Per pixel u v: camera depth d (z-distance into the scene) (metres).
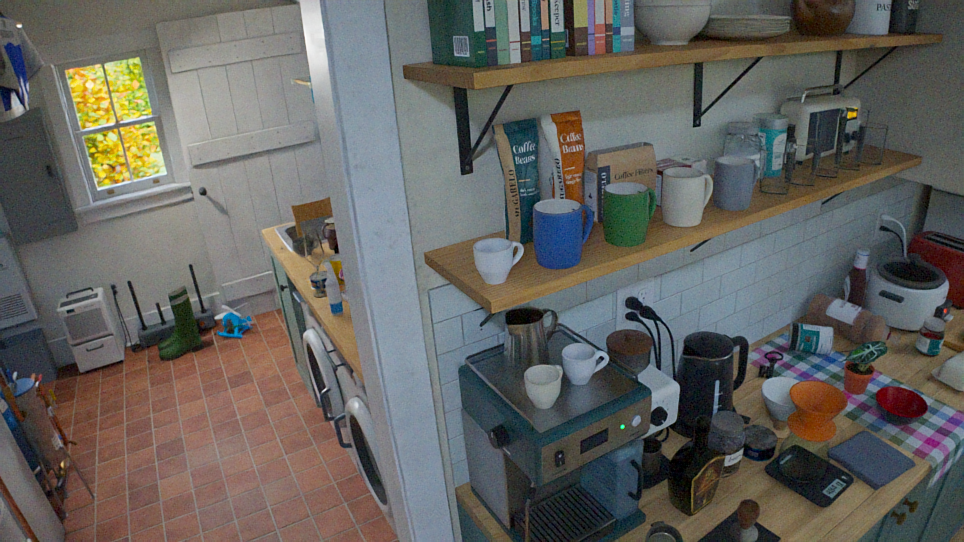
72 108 3.310
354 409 2.039
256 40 3.506
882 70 1.537
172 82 3.371
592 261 1.003
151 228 3.722
